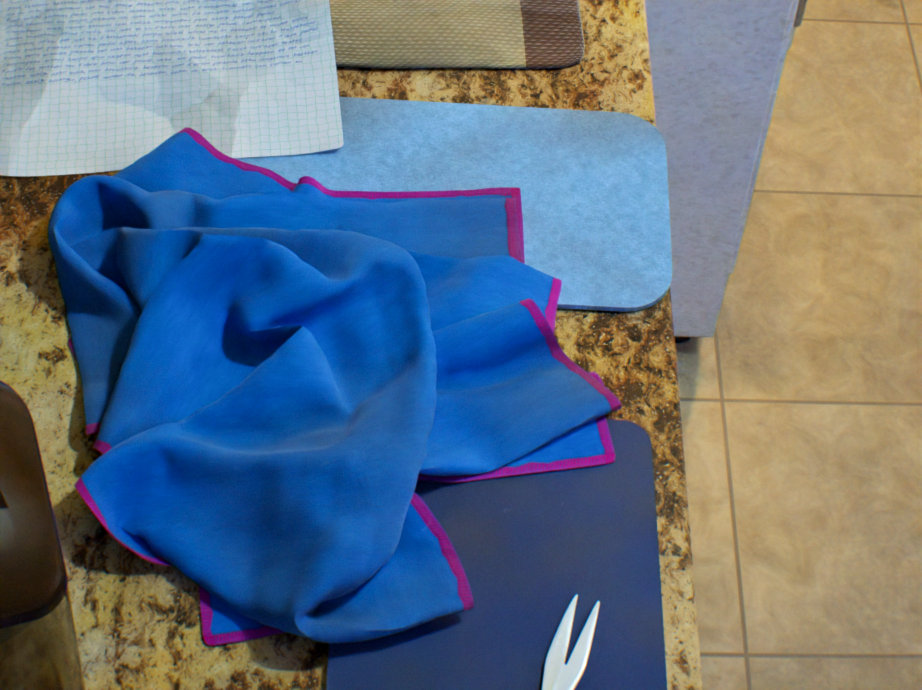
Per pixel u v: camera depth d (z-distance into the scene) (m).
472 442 0.788
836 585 1.769
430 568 0.739
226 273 0.825
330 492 0.740
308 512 0.737
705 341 1.976
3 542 0.605
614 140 0.918
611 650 0.724
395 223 0.870
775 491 1.845
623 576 0.747
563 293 0.850
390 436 0.756
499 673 0.716
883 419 1.908
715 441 1.886
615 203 0.889
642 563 0.752
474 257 0.860
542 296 0.841
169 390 0.792
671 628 0.735
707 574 1.777
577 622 0.732
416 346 0.801
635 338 0.838
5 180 0.896
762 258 2.058
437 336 0.814
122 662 0.720
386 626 0.716
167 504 0.763
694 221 1.791
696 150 1.713
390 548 0.733
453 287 0.834
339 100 0.934
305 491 0.742
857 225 2.095
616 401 0.798
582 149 0.914
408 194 0.889
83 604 0.737
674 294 1.879
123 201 0.861
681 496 0.779
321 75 0.944
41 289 0.850
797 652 1.718
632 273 0.859
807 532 1.811
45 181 0.897
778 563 1.786
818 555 1.793
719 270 1.848
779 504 1.834
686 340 1.975
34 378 0.815
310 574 0.719
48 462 0.784
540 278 0.846
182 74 0.946
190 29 0.970
